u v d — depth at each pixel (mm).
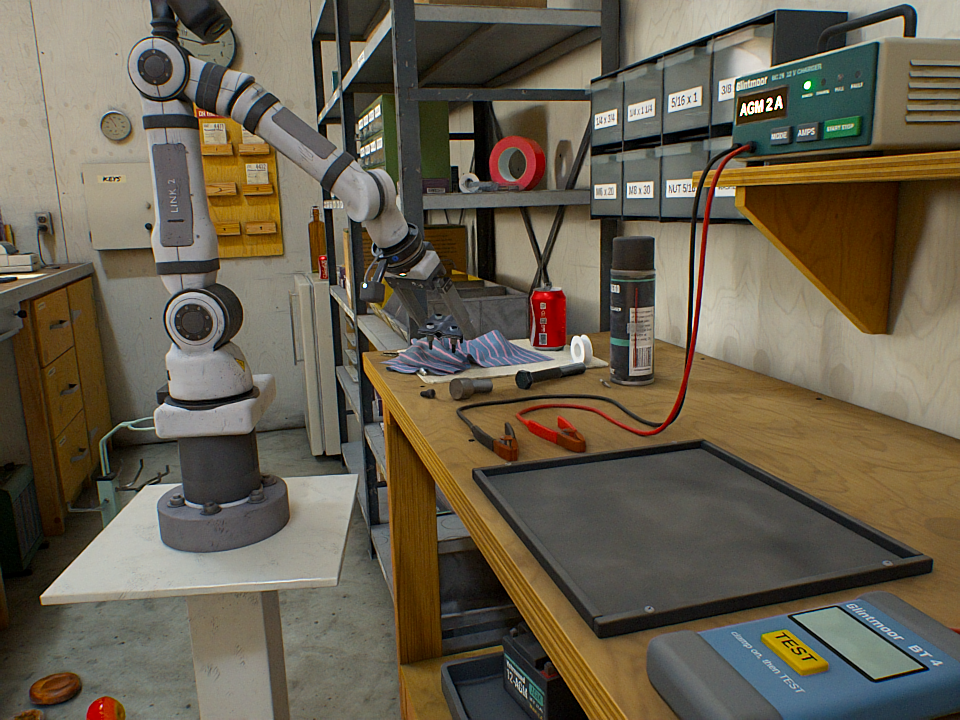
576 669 465
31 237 3456
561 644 487
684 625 485
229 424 932
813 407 956
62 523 2767
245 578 871
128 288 3612
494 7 1388
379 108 1815
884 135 624
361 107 2782
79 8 3332
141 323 3659
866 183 856
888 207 871
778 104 726
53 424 2713
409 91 1372
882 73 613
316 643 2028
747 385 1075
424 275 975
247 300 3774
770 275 1109
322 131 3085
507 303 1709
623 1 1462
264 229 3674
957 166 533
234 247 3692
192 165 905
